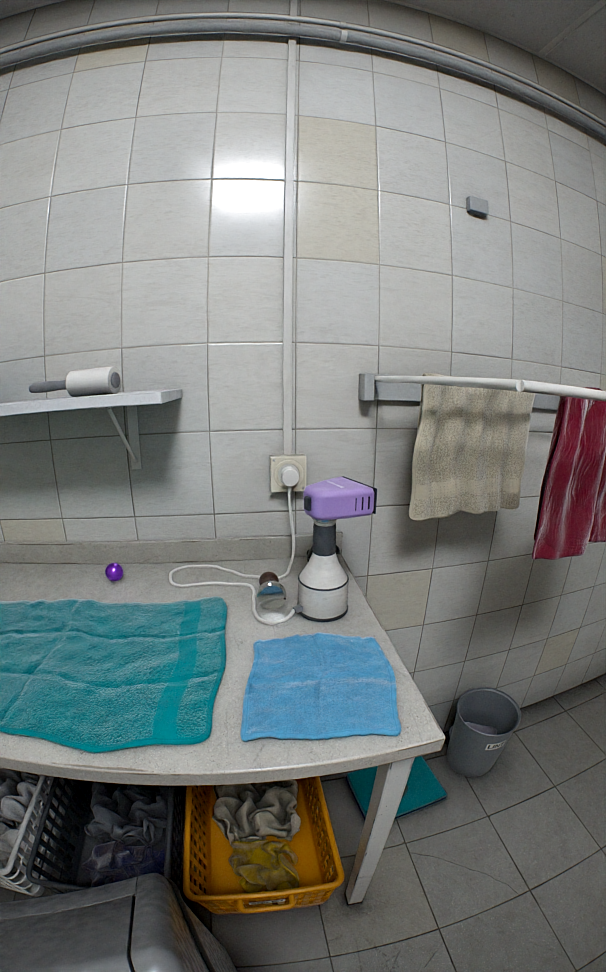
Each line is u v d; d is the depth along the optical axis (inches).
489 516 41.20
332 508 25.47
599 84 26.53
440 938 21.32
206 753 15.82
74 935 7.47
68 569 33.02
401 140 28.68
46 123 22.35
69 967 5.29
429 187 30.49
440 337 34.85
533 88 27.65
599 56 21.54
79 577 31.77
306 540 37.42
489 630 46.27
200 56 22.98
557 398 38.06
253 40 23.11
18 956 5.20
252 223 29.36
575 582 47.41
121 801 34.39
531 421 38.99
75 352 29.73
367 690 20.10
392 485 38.08
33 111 21.48
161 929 8.55
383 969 18.77
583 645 52.48
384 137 28.41
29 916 8.52
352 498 25.63
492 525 41.62
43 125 22.35
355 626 26.73
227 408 33.50
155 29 19.74
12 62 17.70
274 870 29.44
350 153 28.56
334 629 26.41
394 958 19.86
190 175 27.10
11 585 28.91
